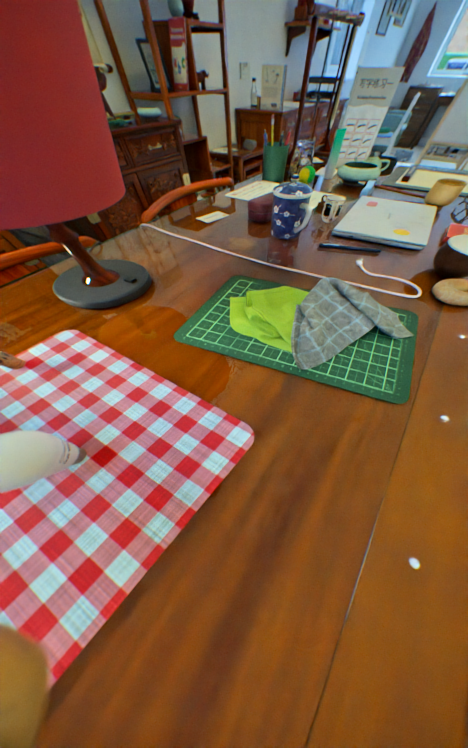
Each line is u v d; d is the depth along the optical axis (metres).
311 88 2.438
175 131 1.219
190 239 0.525
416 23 3.425
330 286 0.343
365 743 0.146
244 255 0.505
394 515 0.219
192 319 0.369
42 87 0.160
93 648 0.168
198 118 1.595
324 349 0.312
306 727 0.149
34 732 0.051
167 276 0.454
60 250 0.554
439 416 0.280
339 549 0.204
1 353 0.284
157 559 0.198
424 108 3.860
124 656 0.166
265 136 0.687
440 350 0.344
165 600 0.184
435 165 3.661
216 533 0.210
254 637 0.172
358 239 0.555
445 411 0.284
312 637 0.172
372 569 0.195
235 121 1.905
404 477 0.239
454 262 0.406
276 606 0.182
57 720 0.150
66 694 0.156
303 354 0.308
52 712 0.152
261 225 0.597
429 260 0.499
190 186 0.785
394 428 0.271
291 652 0.168
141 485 0.226
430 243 0.546
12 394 0.286
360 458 0.250
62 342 0.338
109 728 0.148
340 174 0.752
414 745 0.145
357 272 0.469
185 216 0.625
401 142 4.319
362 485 0.234
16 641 0.057
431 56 3.606
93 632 0.168
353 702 0.155
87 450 0.246
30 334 0.357
